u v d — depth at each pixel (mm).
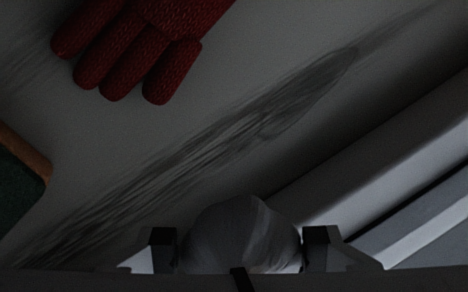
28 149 305
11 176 286
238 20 300
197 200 346
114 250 354
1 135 290
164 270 195
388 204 309
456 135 295
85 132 315
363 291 146
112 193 335
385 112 338
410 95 336
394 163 299
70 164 323
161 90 292
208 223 196
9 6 276
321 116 333
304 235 201
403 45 320
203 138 328
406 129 316
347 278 153
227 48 306
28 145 309
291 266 199
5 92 297
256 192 350
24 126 308
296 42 310
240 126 328
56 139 314
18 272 156
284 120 331
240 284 147
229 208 199
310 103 328
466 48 327
